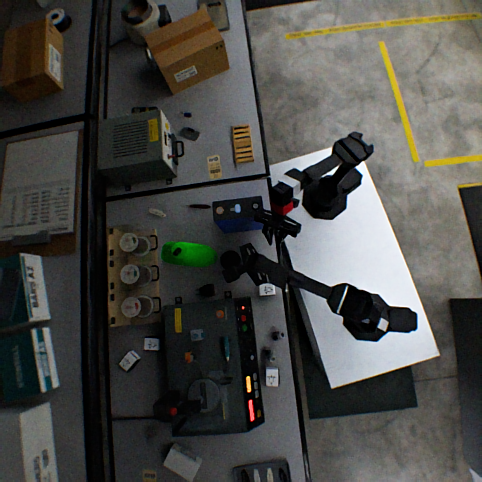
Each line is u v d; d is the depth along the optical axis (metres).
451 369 1.696
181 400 0.866
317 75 2.188
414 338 1.192
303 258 1.306
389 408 1.686
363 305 0.852
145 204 1.260
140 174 1.196
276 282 0.878
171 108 1.346
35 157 0.714
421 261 1.842
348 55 2.200
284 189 0.816
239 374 0.996
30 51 0.707
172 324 1.052
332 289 0.887
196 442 1.050
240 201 1.005
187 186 1.271
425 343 1.184
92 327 0.629
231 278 0.962
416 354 1.179
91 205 0.687
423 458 1.613
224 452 1.034
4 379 0.562
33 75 0.688
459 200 1.895
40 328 0.602
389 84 2.116
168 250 1.165
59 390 0.596
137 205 1.263
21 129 0.750
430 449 1.619
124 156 1.116
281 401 1.051
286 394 1.054
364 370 1.188
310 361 1.786
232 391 0.986
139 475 1.044
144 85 1.390
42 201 0.686
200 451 1.042
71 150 0.707
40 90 0.736
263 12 2.365
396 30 2.209
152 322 1.143
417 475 1.598
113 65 1.436
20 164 0.715
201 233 1.209
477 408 1.488
